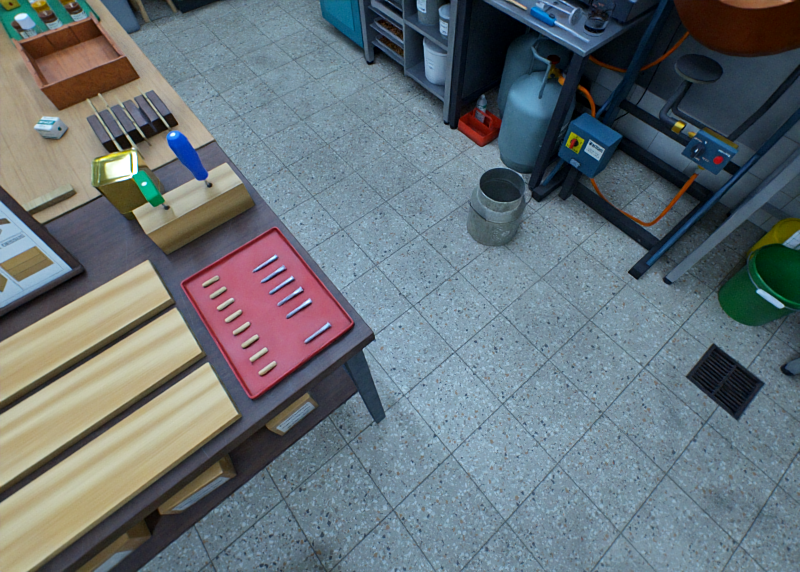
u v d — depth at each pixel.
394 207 1.932
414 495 1.319
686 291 1.699
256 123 2.237
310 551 1.242
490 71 2.201
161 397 0.630
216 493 1.097
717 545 1.249
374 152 2.121
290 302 0.729
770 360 1.546
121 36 1.171
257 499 1.313
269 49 2.597
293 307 0.724
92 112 1.001
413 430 1.420
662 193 1.974
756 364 1.538
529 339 1.591
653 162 2.013
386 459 1.373
